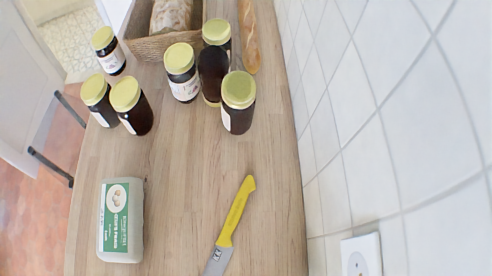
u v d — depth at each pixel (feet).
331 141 1.055
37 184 4.320
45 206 4.109
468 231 0.245
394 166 0.562
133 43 1.689
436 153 0.381
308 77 1.379
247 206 1.459
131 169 1.546
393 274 0.502
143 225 1.385
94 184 1.484
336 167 0.993
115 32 4.422
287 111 1.765
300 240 1.363
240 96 1.326
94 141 1.632
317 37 1.181
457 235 0.278
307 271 1.277
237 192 1.497
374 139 0.680
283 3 1.921
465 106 0.279
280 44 2.082
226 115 1.451
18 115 3.687
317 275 1.135
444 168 0.350
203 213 1.435
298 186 1.515
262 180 1.533
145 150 1.611
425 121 0.424
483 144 0.225
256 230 1.394
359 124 0.784
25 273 3.291
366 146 0.733
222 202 1.468
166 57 1.458
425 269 0.367
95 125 1.695
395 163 0.558
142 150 1.610
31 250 3.584
